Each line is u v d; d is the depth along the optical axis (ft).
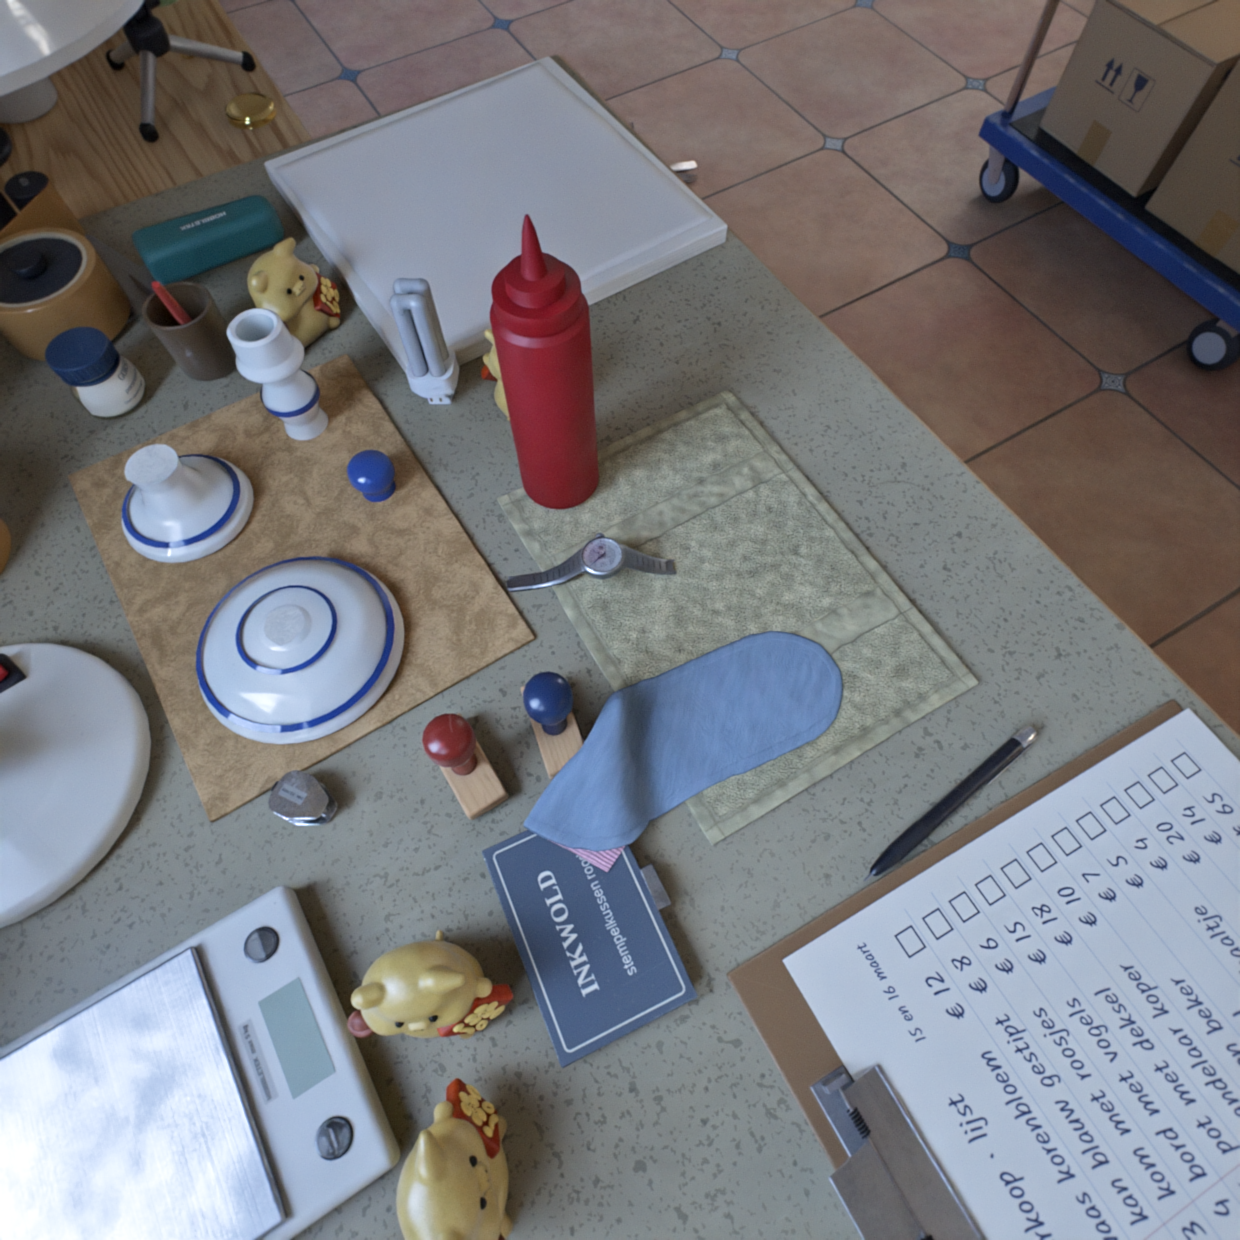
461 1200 1.098
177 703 1.642
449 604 1.738
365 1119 1.260
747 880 1.480
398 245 2.192
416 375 1.894
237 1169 1.220
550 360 1.425
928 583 1.760
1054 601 1.735
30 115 2.708
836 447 1.934
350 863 1.504
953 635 1.702
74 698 1.585
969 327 5.471
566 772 1.465
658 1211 1.258
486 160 2.355
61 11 0.766
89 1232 1.189
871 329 5.477
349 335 2.126
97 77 2.839
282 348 1.720
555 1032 1.331
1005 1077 1.322
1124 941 1.413
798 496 1.853
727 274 2.212
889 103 6.623
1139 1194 1.250
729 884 1.477
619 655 1.678
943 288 5.645
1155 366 5.284
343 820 1.541
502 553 1.811
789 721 1.598
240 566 1.789
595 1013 1.343
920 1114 1.300
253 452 1.935
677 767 1.554
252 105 2.709
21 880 1.438
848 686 1.637
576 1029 1.333
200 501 1.780
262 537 1.824
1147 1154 1.273
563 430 1.596
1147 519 4.745
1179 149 5.014
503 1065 1.350
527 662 1.687
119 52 2.759
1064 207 6.008
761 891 1.471
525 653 1.697
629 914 1.413
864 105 6.617
